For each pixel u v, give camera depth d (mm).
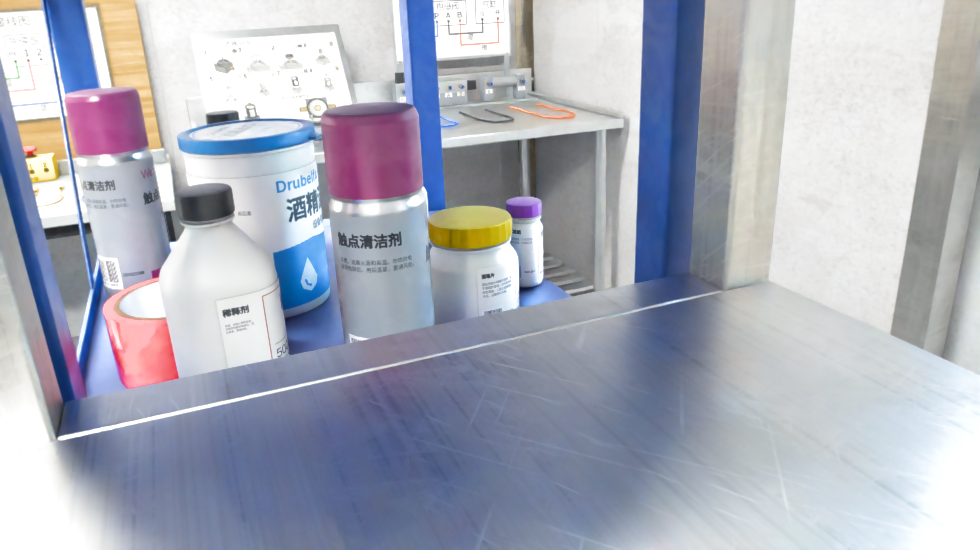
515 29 2722
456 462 283
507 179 2904
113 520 257
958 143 1282
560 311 412
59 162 2098
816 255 1641
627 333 382
